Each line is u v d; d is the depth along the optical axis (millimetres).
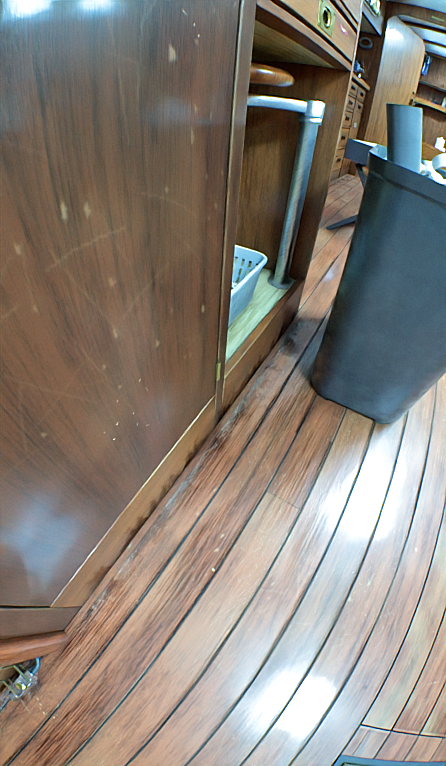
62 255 143
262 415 636
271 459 579
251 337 581
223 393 555
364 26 967
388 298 404
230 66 145
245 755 251
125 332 231
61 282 153
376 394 566
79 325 183
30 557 227
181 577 442
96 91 94
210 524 499
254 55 317
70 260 150
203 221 244
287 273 692
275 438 606
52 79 72
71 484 251
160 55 102
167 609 408
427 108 2263
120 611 397
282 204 604
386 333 452
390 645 365
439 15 600
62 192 120
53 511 239
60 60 67
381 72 1358
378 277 388
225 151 211
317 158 484
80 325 184
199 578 443
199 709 306
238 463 570
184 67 120
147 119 132
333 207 1481
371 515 515
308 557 470
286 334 787
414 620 388
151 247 206
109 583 423
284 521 508
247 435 607
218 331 403
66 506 256
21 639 245
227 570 454
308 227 615
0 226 101
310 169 510
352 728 272
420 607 402
